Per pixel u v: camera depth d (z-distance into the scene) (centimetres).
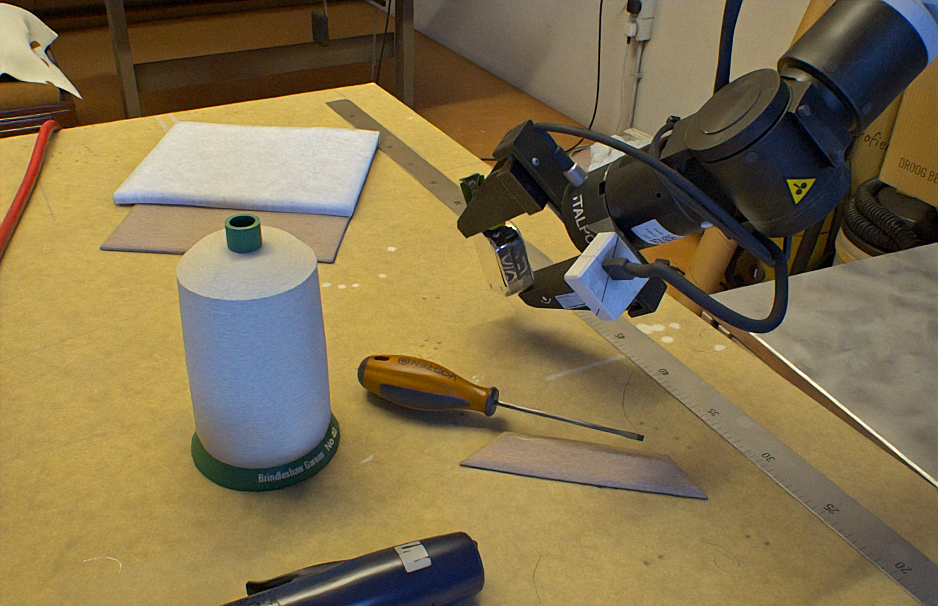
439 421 59.0
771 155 45.6
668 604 47.1
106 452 55.6
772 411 60.9
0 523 50.5
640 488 54.0
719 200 51.4
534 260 77.1
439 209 85.0
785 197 46.8
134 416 58.5
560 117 333.8
